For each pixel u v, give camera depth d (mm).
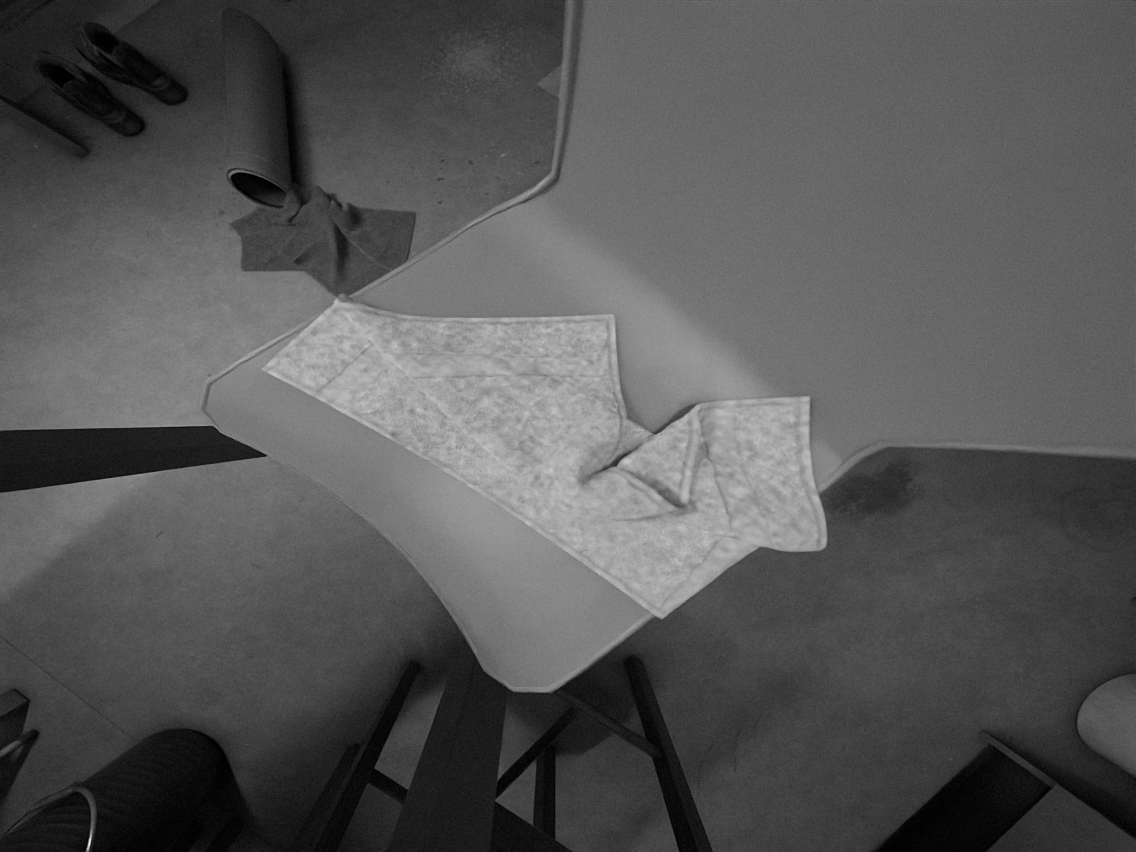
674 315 234
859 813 654
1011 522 689
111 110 693
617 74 142
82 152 730
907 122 107
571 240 230
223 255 724
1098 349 113
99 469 312
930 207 119
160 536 687
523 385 236
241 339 712
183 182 734
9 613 678
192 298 718
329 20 757
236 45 634
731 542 220
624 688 669
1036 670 671
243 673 671
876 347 166
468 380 232
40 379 707
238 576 682
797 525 210
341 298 216
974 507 691
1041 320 119
